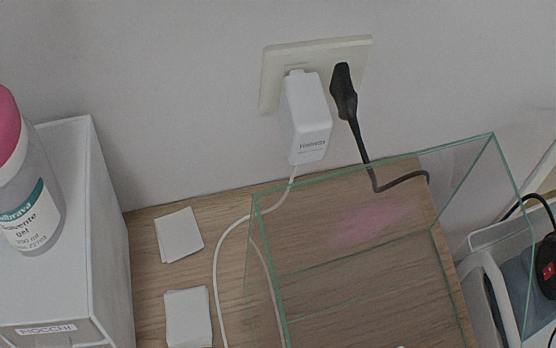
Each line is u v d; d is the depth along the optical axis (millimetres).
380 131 582
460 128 634
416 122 589
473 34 476
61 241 326
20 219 275
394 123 576
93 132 385
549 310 494
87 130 370
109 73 388
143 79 406
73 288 311
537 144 771
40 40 335
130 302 491
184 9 361
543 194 1578
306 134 403
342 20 416
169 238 548
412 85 523
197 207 573
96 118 426
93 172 369
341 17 413
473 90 566
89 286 314
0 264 310
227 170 557
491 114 629
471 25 463
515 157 782
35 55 344
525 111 653
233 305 524
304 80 420
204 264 542
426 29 453
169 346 477
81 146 363
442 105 574
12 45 327
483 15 454
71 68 369
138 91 416
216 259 543
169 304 489
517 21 474
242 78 442
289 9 391
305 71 444
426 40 466
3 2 292
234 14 379
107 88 401
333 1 396
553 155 812
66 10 323
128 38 366
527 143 752
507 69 547
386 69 488
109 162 482
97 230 360
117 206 483
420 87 530
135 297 515
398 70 495
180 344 475
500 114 637
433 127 611
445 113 591
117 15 344
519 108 640
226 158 537
